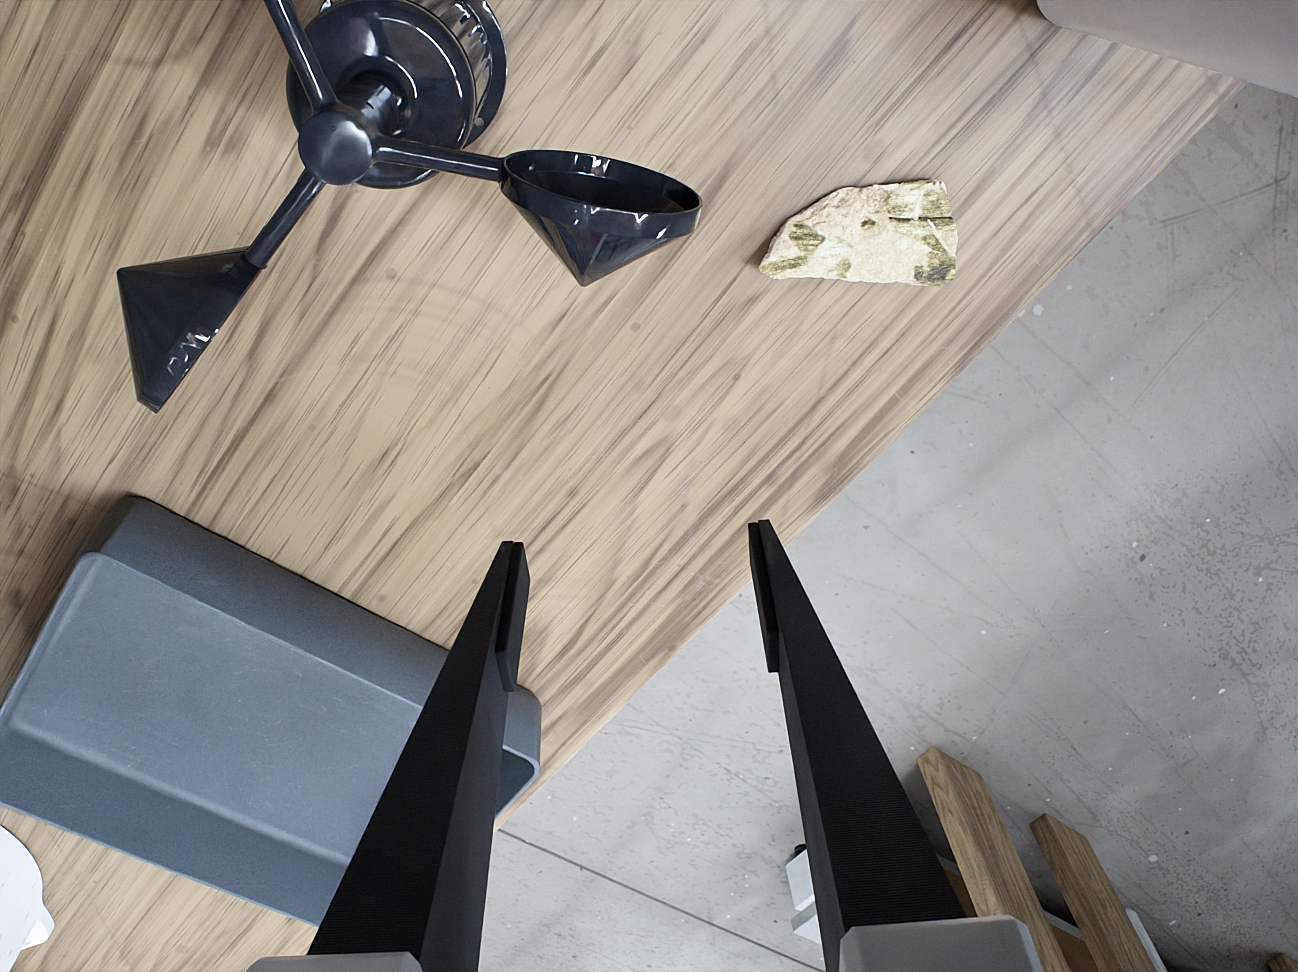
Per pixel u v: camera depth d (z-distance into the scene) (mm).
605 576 543
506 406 487
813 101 419
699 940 2119
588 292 459
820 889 130
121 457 489
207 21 390
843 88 417
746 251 452
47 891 658
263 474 499
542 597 548
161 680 561
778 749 1826
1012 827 1984
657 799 1878
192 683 564
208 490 502
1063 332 1418
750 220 445
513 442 497
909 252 436
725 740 1806
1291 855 2102
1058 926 1930
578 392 485
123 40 391
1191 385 1474
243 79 402
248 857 607
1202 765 1924
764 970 2193
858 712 139
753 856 1982
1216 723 1863
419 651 543
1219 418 1507
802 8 400
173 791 606
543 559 535
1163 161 440
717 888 2029
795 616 162
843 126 425
